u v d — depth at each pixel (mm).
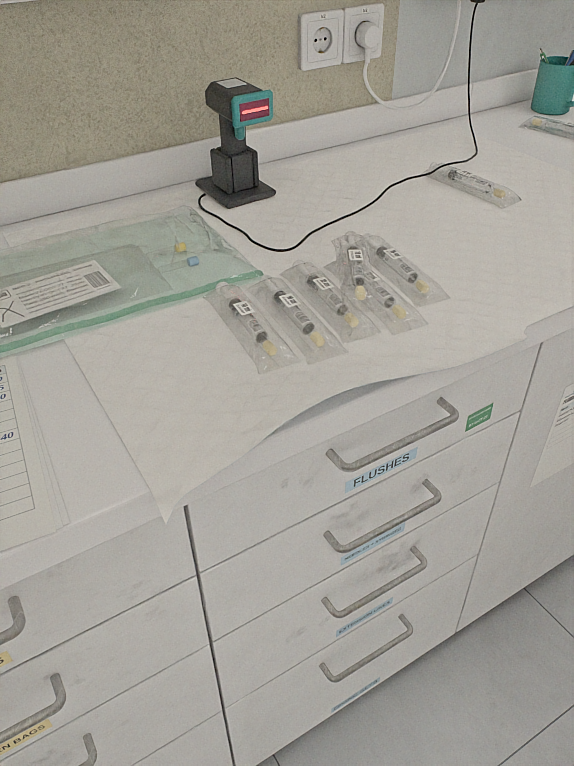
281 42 1025
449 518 962
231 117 877
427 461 828
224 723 940
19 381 658
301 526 752
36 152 921
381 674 1185
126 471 562
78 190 969
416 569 918
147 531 610
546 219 925
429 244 871
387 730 1240
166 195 1013
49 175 935
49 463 569
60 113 910
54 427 607
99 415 619
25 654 615
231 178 964
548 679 1311
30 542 507
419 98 1215
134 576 637
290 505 715
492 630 1395
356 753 1209
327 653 998
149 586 660
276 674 941
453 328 718
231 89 881
